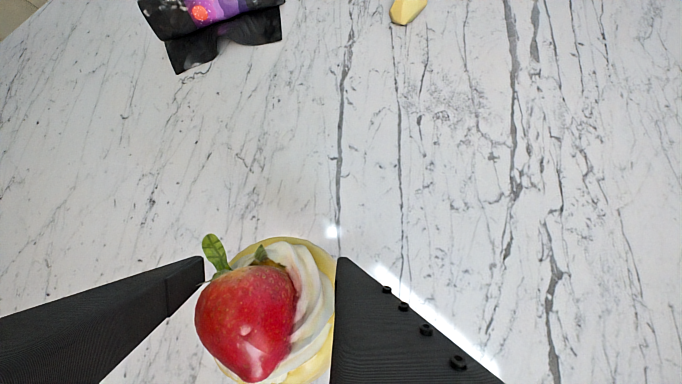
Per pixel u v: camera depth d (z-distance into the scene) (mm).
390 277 300
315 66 368
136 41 402
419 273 299
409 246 306
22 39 421
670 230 288
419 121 339
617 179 304
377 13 380
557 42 348
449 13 370
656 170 303
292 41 380
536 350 274
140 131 367
